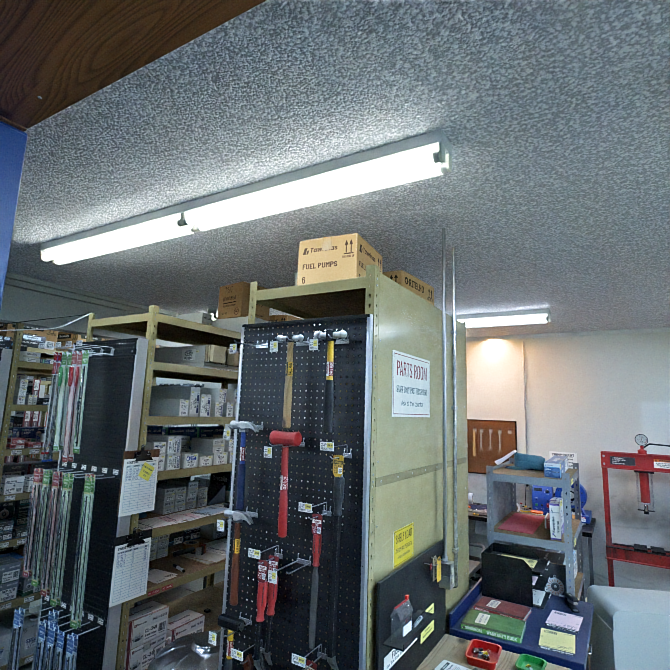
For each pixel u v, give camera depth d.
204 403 2.896
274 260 2.927
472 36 1.142
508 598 2.468
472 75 1.273
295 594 1.663
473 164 1.725
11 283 3.443
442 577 2.039
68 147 1.705
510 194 1.948
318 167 1.756
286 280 3.374
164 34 0.695
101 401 2.591
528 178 1.813
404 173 1.649
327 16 1.099
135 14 0.661
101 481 2.480
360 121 1.493
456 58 1.215
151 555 2.923
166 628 2.572
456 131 1.528
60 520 2.355
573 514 4.240
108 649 2.264
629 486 4.533
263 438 1.846
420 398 2.062
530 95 1.345
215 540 3.360
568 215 2.131
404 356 1.932
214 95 1.392
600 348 4.847
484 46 1.172
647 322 4.380
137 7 0.649
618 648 2.436
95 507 2.471
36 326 3.687
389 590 1.623
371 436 1.642
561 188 1.882
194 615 2.798
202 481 6.763
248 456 1.871
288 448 1.685
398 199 2.030
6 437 3.253
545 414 5.014
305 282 2.152
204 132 1.582
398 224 2.299
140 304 4.339
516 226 2.274
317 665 1.577
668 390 4.495
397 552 1.767
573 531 2.880
